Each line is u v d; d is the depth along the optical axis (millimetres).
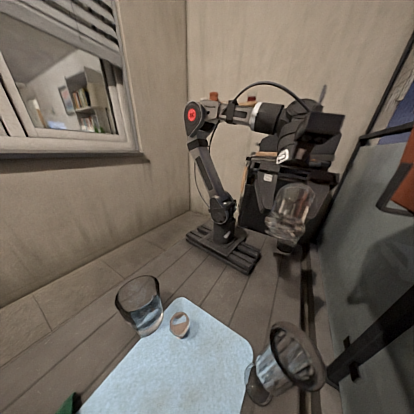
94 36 885
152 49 1157
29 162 783
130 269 1141
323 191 231
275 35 1070
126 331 300
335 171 1170
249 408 218
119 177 1205
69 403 203
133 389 227
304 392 597
